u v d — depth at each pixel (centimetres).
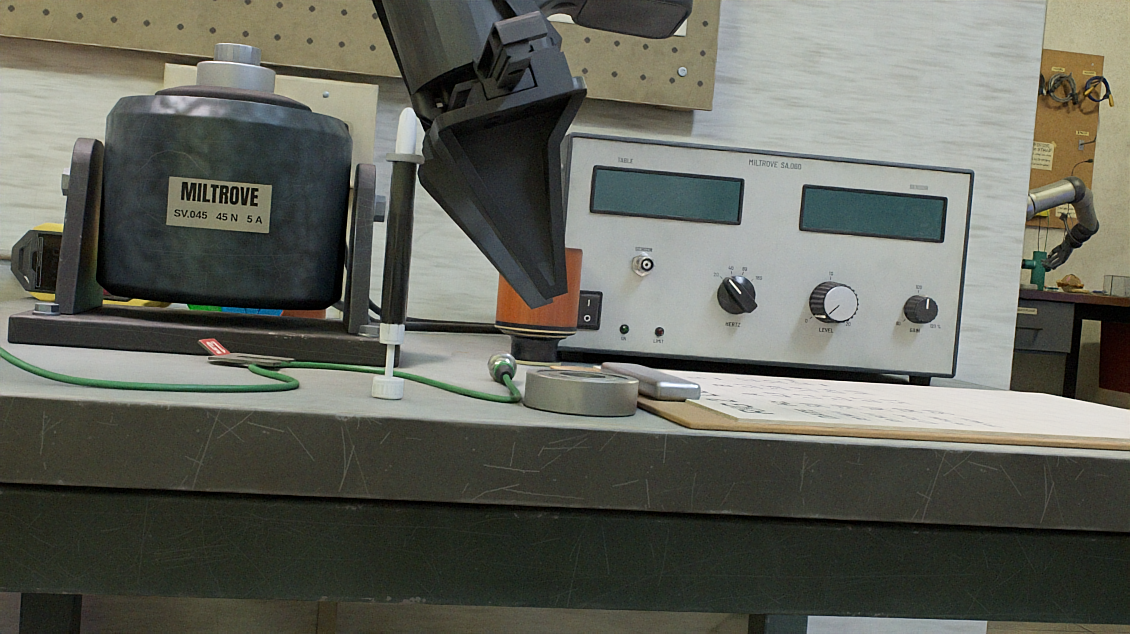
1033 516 51.4
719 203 78.7
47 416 44.4
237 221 64.3
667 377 58.3
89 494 48.5
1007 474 51.1
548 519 51.7
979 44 116.8
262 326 67.7
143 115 64.6
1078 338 513.5
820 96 114.3
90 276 69.2
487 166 51.0
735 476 49.1
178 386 48.3
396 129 107.7
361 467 46.5
